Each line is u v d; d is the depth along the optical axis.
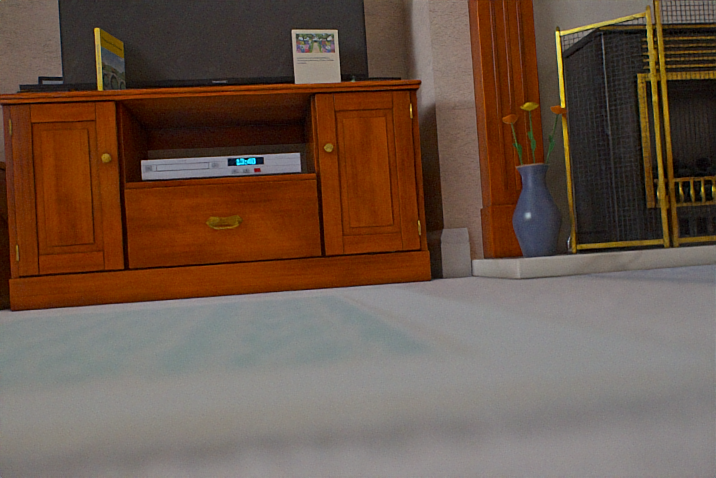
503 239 1.972
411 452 0.286
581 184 2.029
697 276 1.233
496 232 1.970
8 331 1.024
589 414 0.322
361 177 1.906
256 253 1.865
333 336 0.675
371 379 0.427
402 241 1.915
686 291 0.999
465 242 2.040
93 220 1.818
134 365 0.563
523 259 1.664
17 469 0.293
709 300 0.844
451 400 0.357
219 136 2.276
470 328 0.665
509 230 1.975
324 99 1.900
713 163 2.105
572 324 0.642
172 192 1.843
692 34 1.900
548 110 2.085
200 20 2.077
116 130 1.831
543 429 0.303
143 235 1.829
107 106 1.827
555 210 1.790
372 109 1.919
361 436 0.310
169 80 2.060
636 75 1.869
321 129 1.896
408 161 1.923
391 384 0.407
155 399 0.409
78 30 2.032
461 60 2.075
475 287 1.462
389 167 1.921
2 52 2.256
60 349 0.724
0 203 1.961
